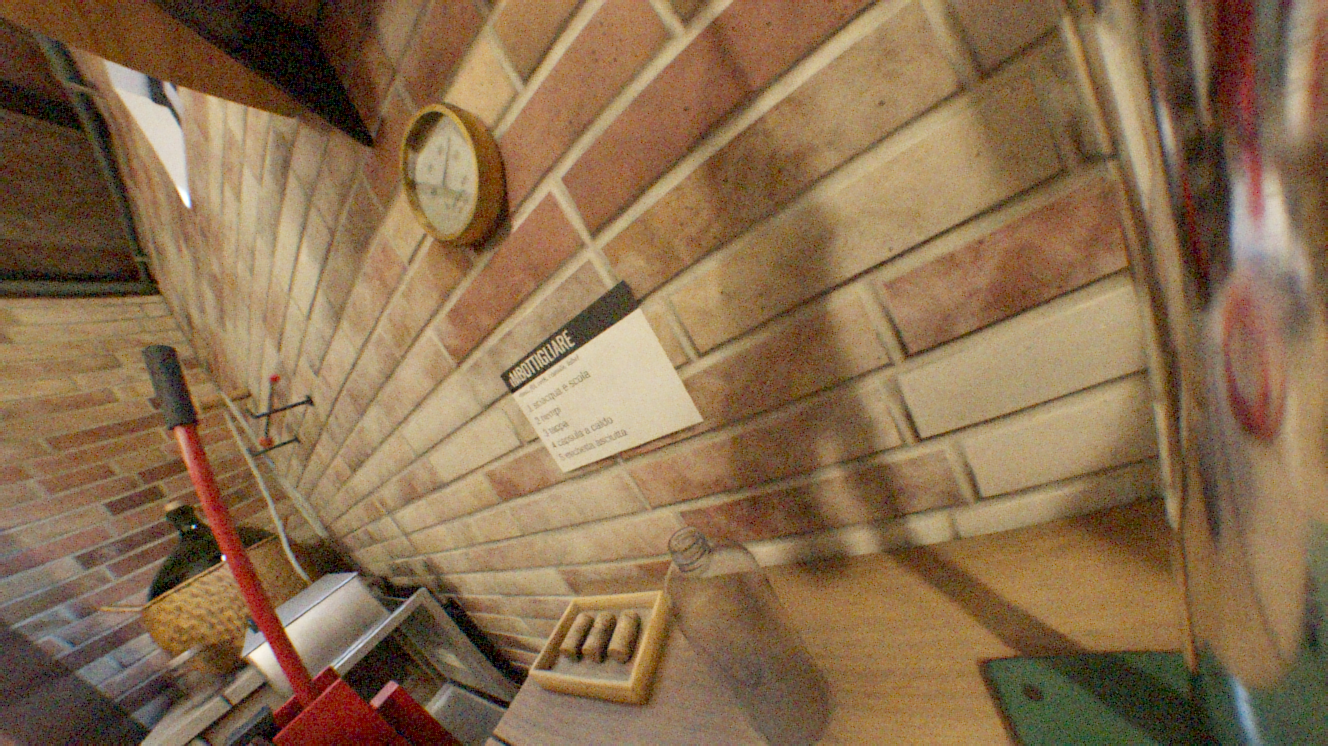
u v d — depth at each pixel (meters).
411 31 0.252
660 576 0.383
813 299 0.217
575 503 0.407
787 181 0.195
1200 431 0.056
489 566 0.598
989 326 0.181
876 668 0.183
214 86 0.271
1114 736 0.100
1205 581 0.065
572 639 0.320
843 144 0.176
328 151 0.350
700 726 0.205
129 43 0.222
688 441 0.304
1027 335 0.173
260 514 1.130
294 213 0.429
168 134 0.621
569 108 0.229
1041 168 0.143
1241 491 0.054
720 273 0.231
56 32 0.205
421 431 0.499
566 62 0.217
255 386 0.862
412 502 0.643
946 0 0.135
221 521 0.331
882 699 0.166
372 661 1.222
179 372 0.344
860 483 0.250
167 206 0.688
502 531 0.516
